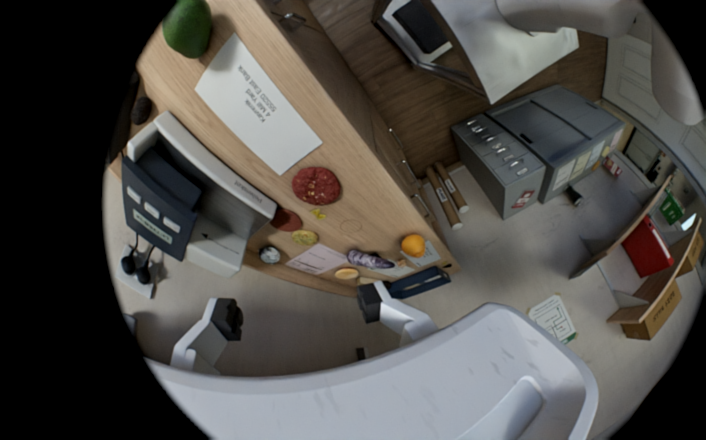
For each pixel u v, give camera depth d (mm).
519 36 233
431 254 672
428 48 609
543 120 936
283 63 143
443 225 1250
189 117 116
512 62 283
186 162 128
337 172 296
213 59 87
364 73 823
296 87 173
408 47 659
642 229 397
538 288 760
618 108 977
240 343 232
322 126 228
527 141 924
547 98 997
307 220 366
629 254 508
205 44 60
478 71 297
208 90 111
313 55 262
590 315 520
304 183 275
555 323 608
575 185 929
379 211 405
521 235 967
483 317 66
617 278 516
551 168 737
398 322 77
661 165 1332
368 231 455
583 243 739
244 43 99
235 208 225
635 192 626
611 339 364
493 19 206
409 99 1012
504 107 1118
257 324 313
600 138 633
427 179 1546
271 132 202
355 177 316
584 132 718
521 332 56
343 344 556
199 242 177
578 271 683
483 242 1058
